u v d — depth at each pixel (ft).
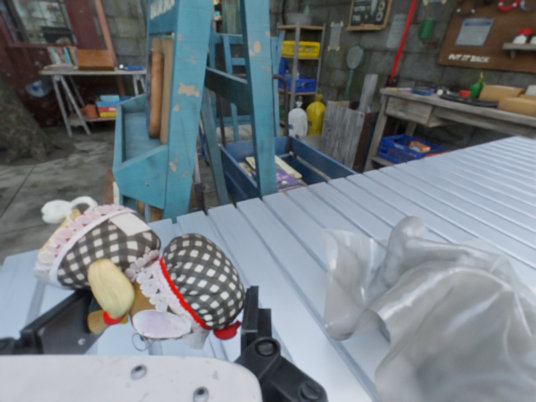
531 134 4.191
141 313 0.374
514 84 5.424
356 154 7.582
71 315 0.383
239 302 0.408
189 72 1.122
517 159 2.203
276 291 0.916
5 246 4.738
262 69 1.273
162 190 1.345
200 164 8.250
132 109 2.414
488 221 1.362
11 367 0.224
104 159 8.255
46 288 0.887
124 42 10.585
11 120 7.306
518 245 1.200
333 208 1.439
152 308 0.379
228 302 0.384
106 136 10.146
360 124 7.087
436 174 1.857
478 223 1.342
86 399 0.196
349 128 7.505
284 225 1.309
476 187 1.704
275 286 0.935
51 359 0.234
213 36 5.233
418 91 5.755
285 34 12.498
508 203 1.538
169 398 0.201
